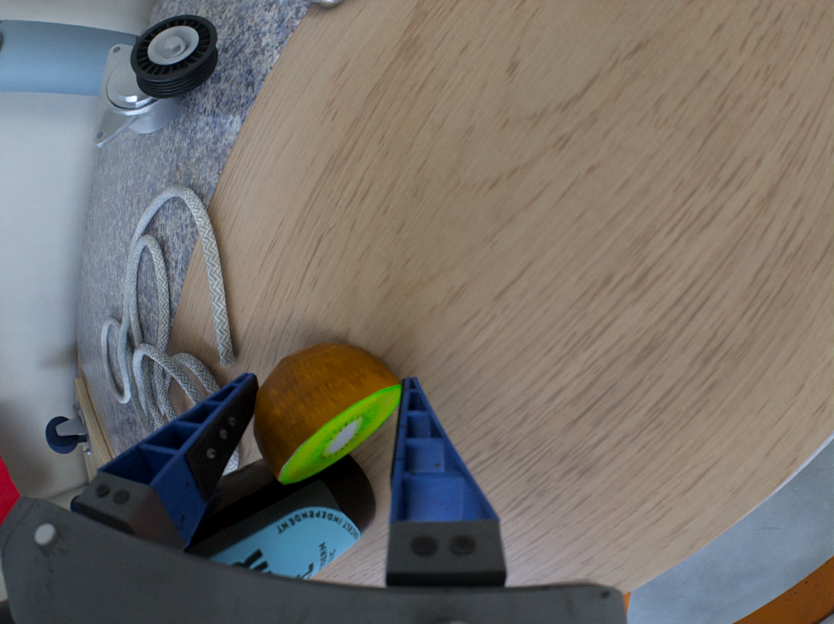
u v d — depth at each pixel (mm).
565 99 106
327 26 150
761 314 84
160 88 173
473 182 126
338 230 158
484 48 116
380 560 173
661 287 100
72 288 492
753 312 85
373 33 137
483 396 134
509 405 130
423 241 139
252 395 127
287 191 172
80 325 500
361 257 153
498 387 131
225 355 201
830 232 67
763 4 59
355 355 125
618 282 107
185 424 95
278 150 173
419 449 95
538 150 113
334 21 147
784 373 80
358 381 116
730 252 87
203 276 220
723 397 92
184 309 240
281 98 169
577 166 108
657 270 100
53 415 593
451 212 132
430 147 132
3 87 156
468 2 115
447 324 138
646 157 96
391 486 83
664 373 102
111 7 249
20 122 249
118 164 317
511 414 130
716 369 93
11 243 338
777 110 69
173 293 246
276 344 188
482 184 125
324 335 169
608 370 111
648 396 105
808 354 75
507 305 126
